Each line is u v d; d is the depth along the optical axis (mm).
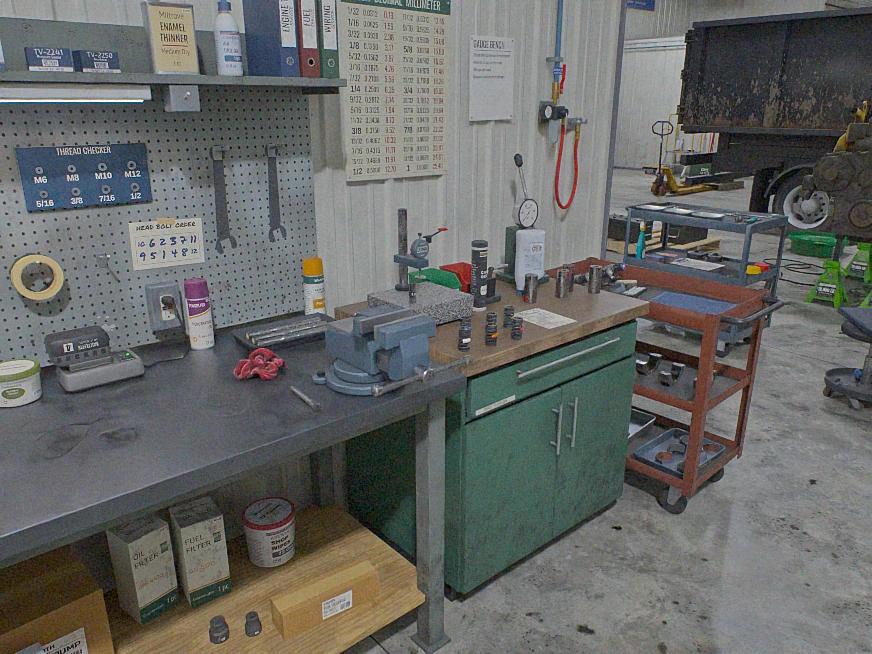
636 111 15760
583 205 3172
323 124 2156
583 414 2328
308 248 2185
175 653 1772
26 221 1645
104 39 1662
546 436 2213
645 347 3094
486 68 2538
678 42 14649
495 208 2787
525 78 2716
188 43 1668
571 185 3076
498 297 2390
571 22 2811
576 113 2975
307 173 2116
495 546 2177
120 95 1533
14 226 1631
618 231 7351
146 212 1825
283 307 2178
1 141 1571
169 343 2010
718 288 2781
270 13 1746
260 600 1961
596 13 2900
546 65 2775
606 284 2991
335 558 2141
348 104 2188
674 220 4349
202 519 1883
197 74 1700
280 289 2154
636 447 2912
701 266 4473
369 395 1634
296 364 1825
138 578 1824
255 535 2055
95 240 1758
